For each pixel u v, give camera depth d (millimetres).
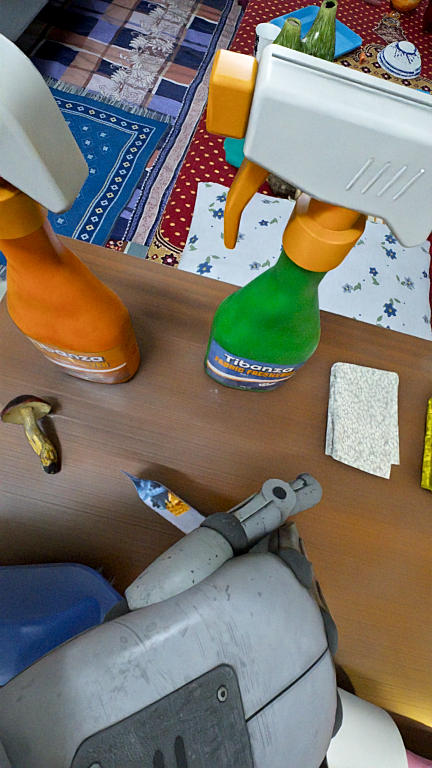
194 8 1798
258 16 1101
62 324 192
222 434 283
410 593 259
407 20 1213
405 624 252
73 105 1433
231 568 104
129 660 76
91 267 322
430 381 326
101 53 1579
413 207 115
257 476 275
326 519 270
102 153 1364
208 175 834
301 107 91
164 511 208
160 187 1349
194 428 282
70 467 260
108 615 96
